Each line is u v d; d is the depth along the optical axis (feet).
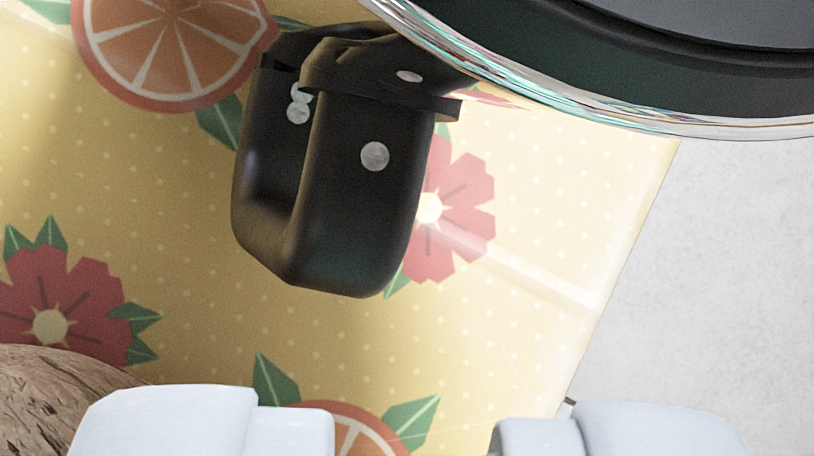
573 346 1.673
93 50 1.580
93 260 1.578
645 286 4.287
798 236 4.373
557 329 1.669
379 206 1.155
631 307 4.278
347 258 1.165
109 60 1.583
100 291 1.579
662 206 4.298
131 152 1.587
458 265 1.650
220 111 1.604
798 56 0.704
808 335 4.375
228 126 1.605
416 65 0.792
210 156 1.602
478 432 1.652
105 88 1.582
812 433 4.375
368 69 0.951
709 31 0.692
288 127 1.455
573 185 1.674
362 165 1.152
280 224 1.236
